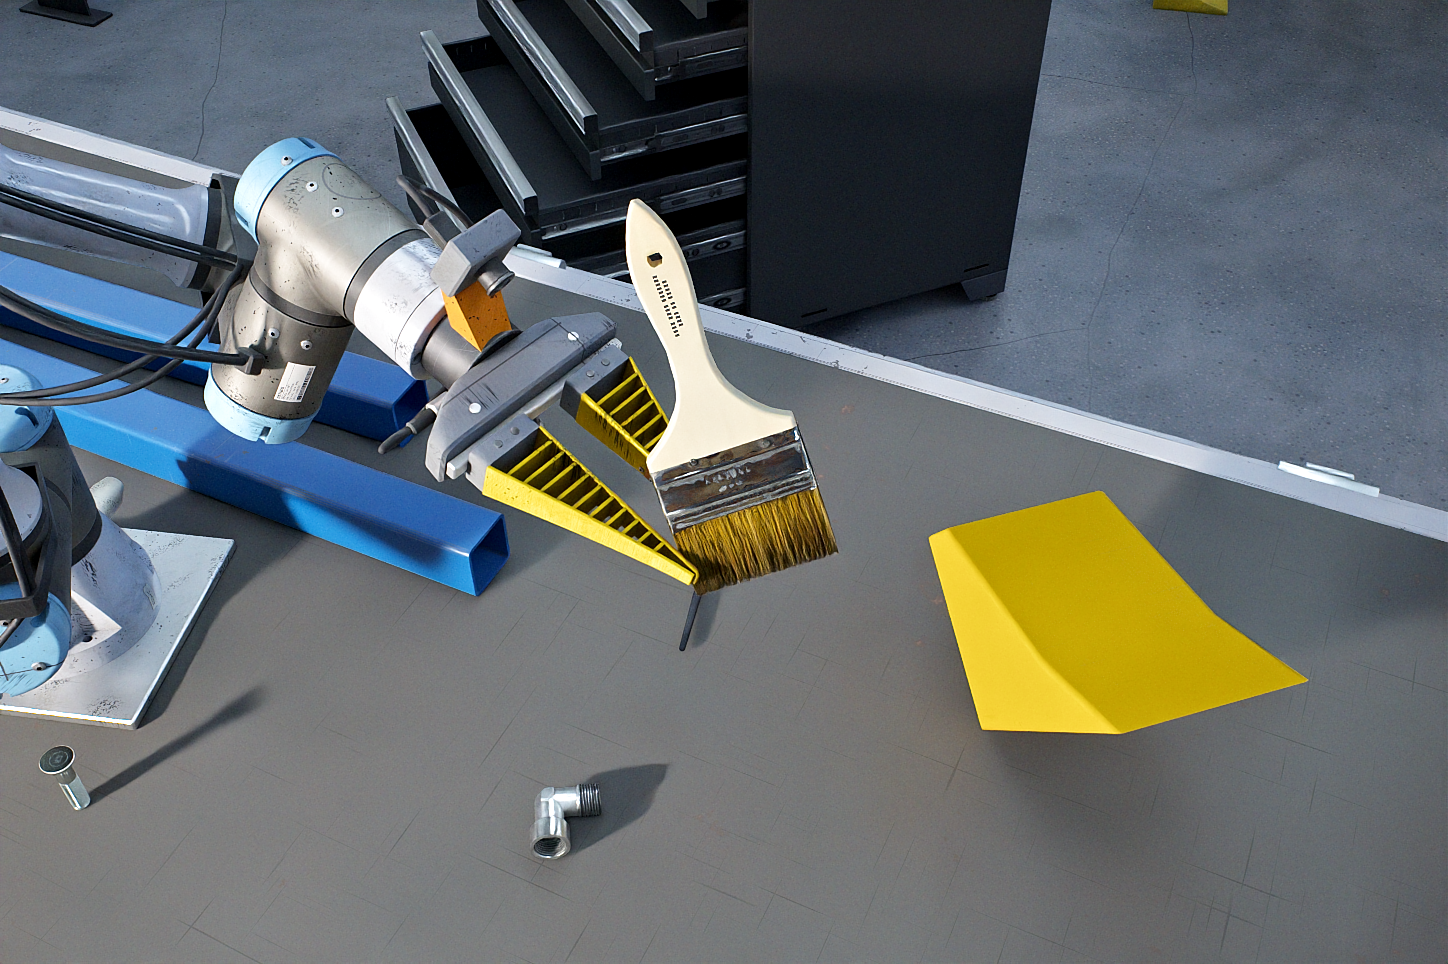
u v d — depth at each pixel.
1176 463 1.170
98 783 0.952
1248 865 0.898
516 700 0.998
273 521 1.131
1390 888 0.886
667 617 1.053
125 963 0.858
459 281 0.672
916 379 1.252
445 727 0.982
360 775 0.954
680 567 0.686
